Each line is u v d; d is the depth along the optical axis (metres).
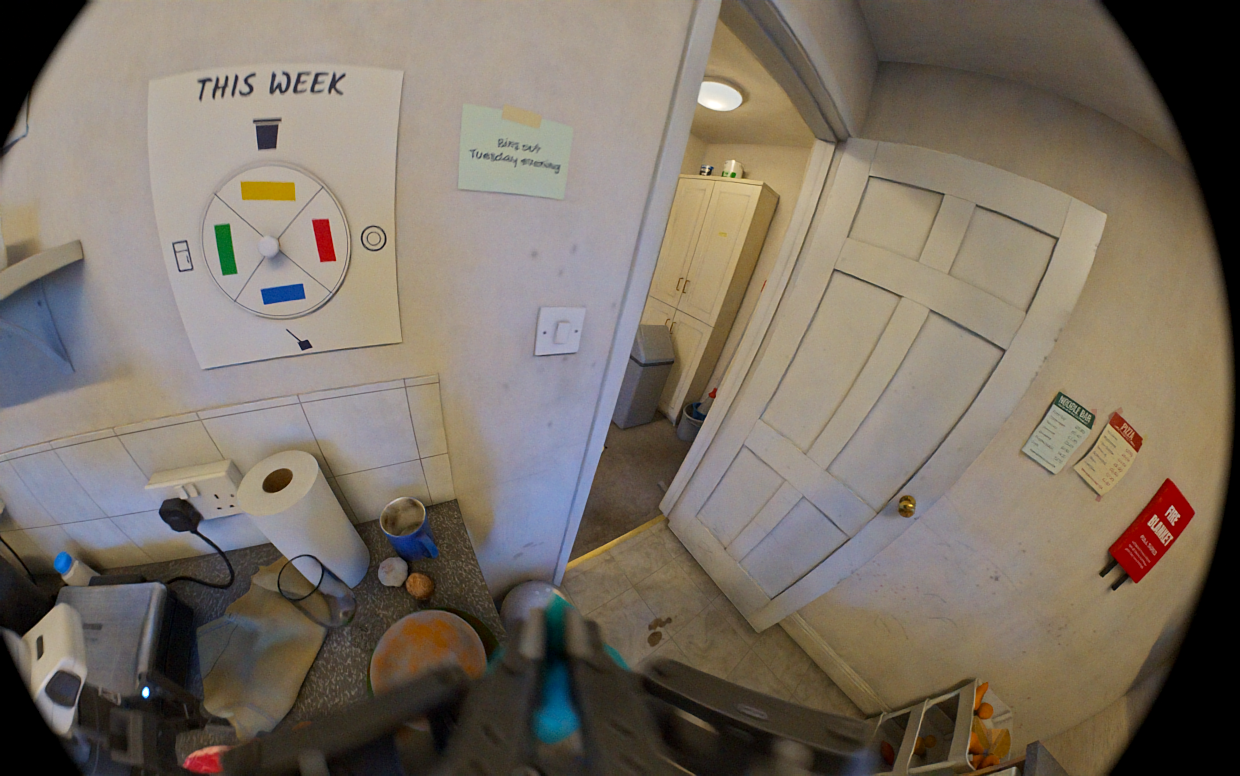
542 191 0.342
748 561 1.189
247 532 0.312
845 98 0.513
